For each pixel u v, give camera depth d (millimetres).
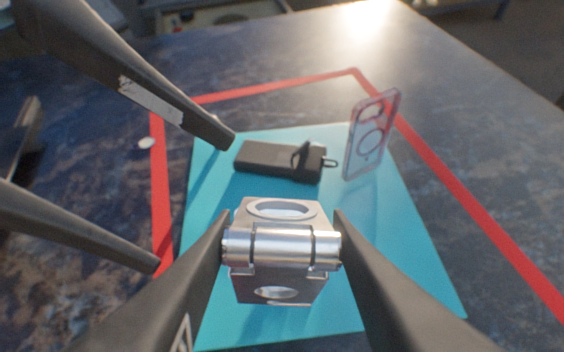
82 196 494
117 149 565
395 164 511
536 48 2470
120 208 474
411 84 664
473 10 3005
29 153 568
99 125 615
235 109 631
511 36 2621
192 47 823
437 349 58
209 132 145
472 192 466
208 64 759
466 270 386
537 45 2501
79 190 502
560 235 413
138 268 104
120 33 1598
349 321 349
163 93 135
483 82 657
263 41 829
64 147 575
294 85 681
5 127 623
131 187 502
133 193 493
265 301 173
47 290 392
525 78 2197
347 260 115
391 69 708
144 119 622
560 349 325
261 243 119
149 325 65
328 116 603
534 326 341
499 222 430
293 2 2948
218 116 618
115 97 679
